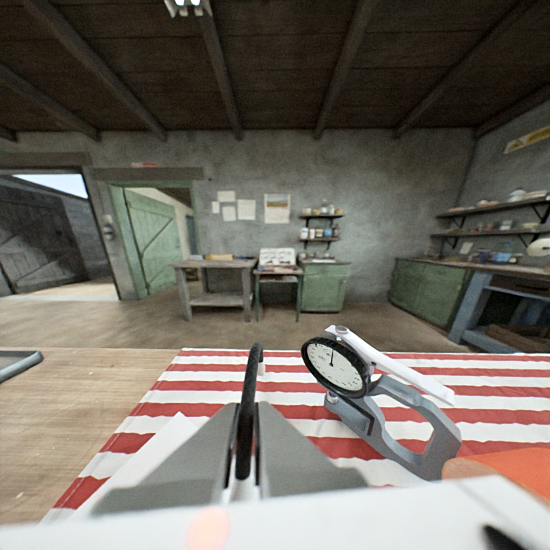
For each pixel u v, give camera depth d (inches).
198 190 72.26
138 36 37.13
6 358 8.44
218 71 40.74
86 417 5.75
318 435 5.21
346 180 69.91
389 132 64.47
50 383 7.13
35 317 68.53
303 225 75.93
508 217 55.93
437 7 32.52
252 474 4.30
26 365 7.79
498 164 58.58
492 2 31.83
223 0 31.73
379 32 36.34
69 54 40.61
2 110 57.03
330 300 69.09
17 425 5.49
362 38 37.30
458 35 36.71
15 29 36.05
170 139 66.63
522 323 50.31
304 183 70.58
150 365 8.20
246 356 8.79
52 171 72.70
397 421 5.63
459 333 50.25
